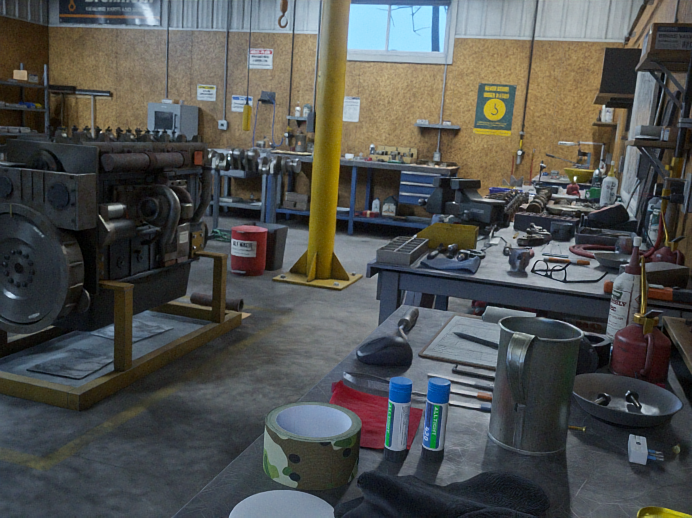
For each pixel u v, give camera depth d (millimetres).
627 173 4338
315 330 4321
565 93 7956
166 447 2658
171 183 3735
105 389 3070
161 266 3746
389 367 1084
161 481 2408
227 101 9327
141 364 3318
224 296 4061
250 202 9199
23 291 3033
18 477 2368
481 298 1865
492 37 8109
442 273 1858
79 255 2996
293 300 5022
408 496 621
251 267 5683
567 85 7935
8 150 3108
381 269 1991
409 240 2124
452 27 8226
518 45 8035
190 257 4008
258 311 4663
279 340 4070
